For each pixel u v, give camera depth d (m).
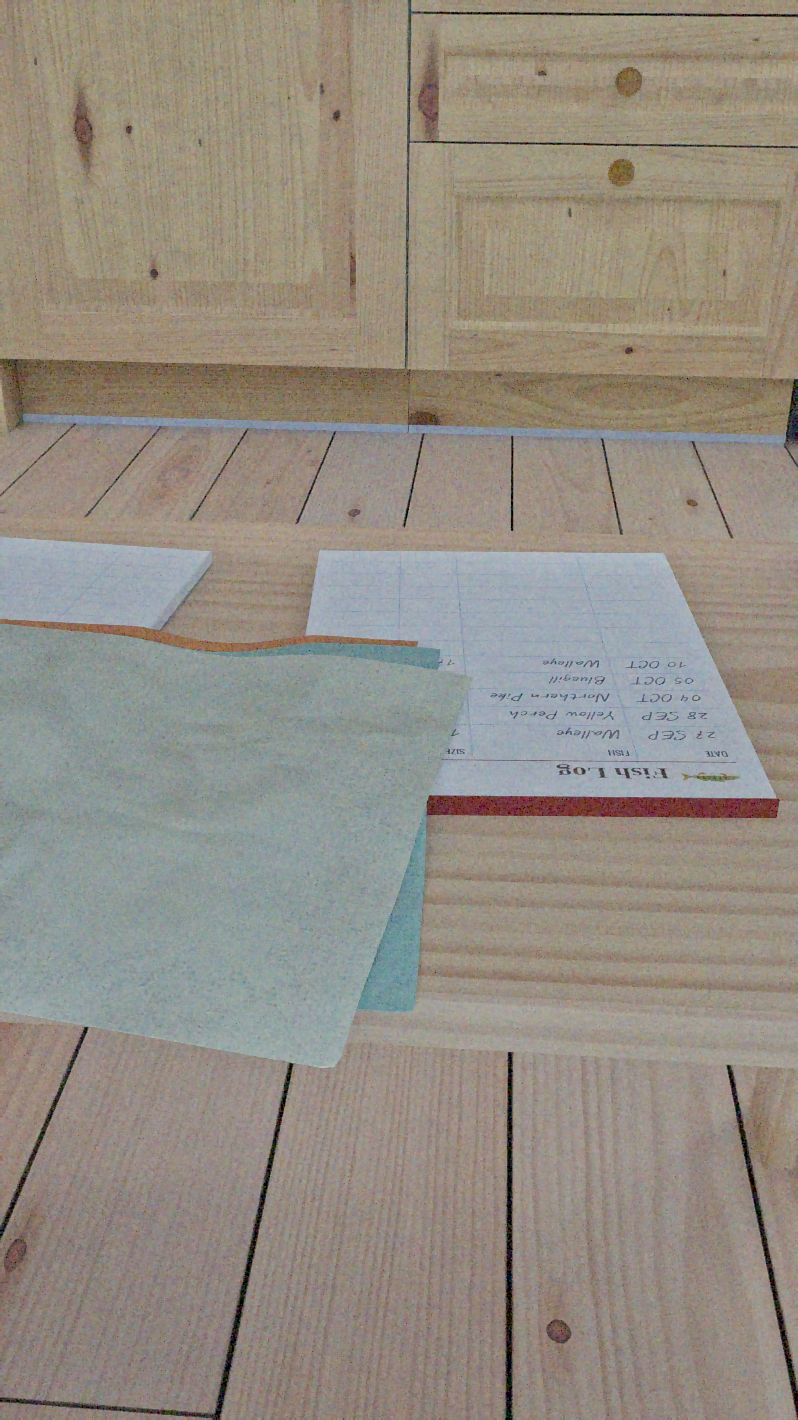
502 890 0.362
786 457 1.899
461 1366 0.629
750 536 1.615
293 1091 0.788
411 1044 0.331
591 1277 0.674
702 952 0.339
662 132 1.714
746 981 0.329
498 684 0.458
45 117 1.766
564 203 1.772
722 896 0.361
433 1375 0.625
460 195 1.772
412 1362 0.631
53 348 1.912
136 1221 0.703
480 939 0.343
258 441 1.951
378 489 1.762
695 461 1.879
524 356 1.865
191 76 1.726
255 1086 0.791
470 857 0.376
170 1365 0.629
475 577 0.543
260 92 1.729
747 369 1.850
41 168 1.800
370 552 0.567
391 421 1.991
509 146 1.736
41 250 1.853
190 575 0.543
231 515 1.669
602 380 1.937
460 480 1.798
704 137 1.713
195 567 0.550
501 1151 0.747
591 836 0.386
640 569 0.552
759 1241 0.694
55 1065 0.805
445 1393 0.617
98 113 1.756
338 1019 0.313
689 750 0.418
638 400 1.947
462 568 0.551
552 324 1.846
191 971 0.326
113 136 1.769
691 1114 0.773
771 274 1.789
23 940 0.336
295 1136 0.756
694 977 0.331
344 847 0.372
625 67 1.686
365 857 0.368
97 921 0.344
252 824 0.380
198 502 1.712
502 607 0.516
